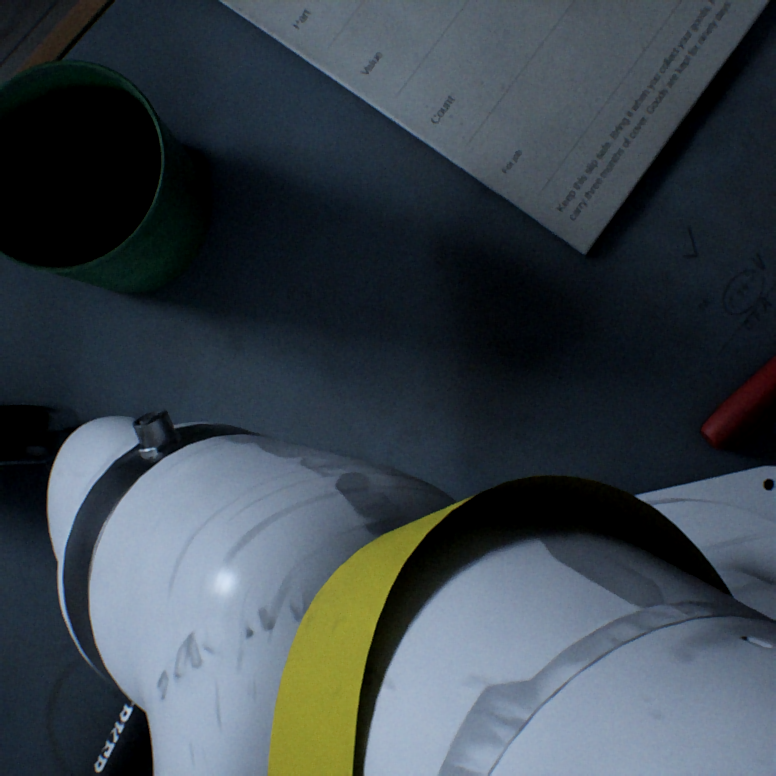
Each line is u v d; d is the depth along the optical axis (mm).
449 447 605
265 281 617
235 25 625
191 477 322
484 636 199
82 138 607
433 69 610
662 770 158
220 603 281
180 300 619
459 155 607
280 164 619
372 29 614
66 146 603
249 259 618
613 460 599
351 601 224
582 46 606
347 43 615
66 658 614
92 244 621
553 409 602
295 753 222
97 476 359
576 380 602
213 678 283
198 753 291
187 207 570
